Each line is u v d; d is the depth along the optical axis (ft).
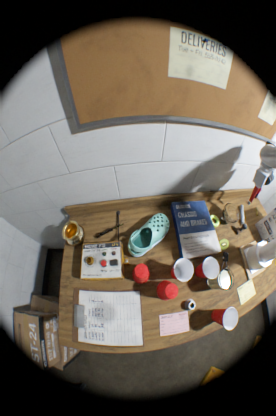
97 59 0.557
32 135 0.943
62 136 1.063
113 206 2.024
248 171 1.698
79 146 1.203
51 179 1.490
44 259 3.588
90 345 1.049
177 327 1.160
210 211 2.061
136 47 0.518
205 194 2.012
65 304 1.322
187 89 0.779
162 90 0.800
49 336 1.617
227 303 1.223
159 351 2.426
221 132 1.158
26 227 2.496
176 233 1.835
